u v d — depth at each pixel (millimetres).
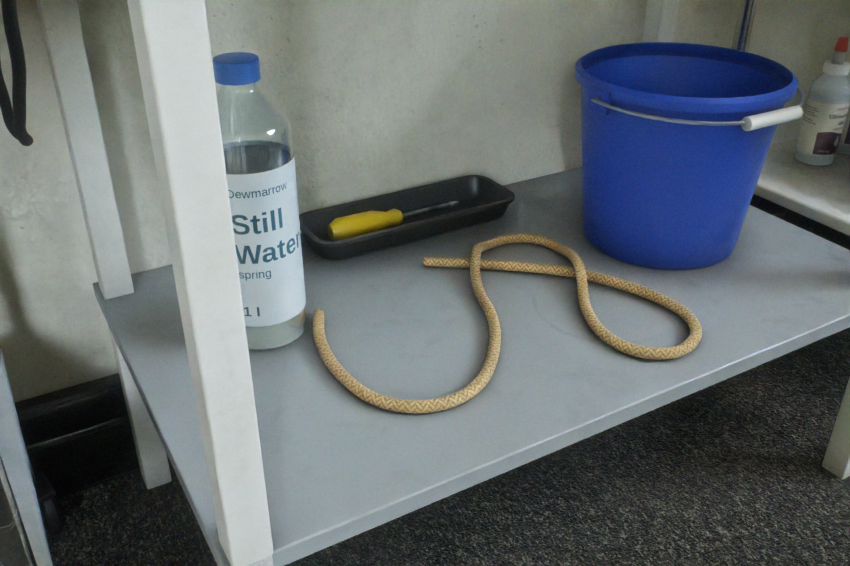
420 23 978
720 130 818
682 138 825
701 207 870
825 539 932
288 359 770
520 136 1130
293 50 914
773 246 971
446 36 1004
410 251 958
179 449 662
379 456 655
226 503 530
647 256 914
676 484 1007
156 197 908
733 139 827
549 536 935
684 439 1079
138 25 390
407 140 1041
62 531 940
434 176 1086
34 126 814
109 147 859
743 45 1128
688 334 808
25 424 916
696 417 1118
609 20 1121
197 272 448
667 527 947
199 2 388
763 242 980
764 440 1078
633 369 758
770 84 918
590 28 1110
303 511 604
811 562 904
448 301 861
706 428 1099
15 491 632
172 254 461
